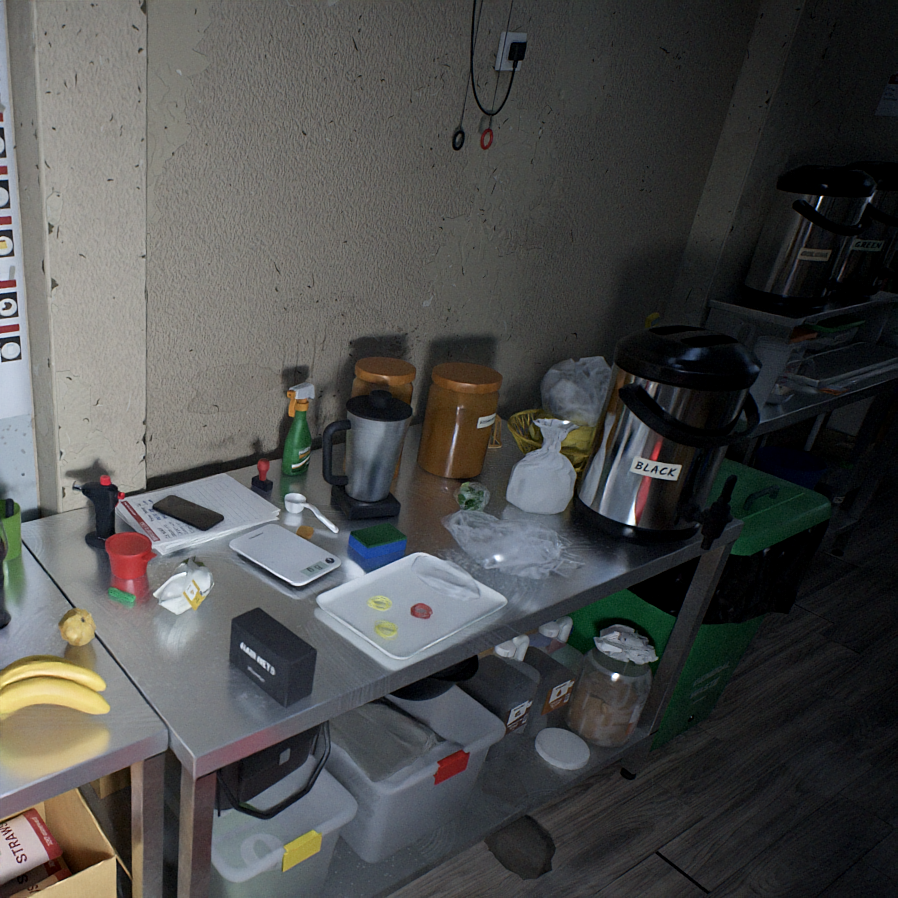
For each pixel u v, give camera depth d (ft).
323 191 6.382
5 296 5.428
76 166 4.921
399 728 5.527
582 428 6.446
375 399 5.614
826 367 8.881
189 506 5.800
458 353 7.998
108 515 5.384
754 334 8.791
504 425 7.492
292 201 6.277
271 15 5.551
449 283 7.518
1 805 3.663
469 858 6.456
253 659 4.264
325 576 5.238
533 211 7.673
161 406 6.478
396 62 6.214
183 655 4.519
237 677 4.365
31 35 4.505
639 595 6.857
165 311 6.124
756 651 8.820
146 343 5.731
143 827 4.279
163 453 6.690
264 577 5.216
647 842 6.619
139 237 5.329
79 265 5.202
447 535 5.721
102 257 5.258
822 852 6.562
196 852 4.216
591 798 7.007
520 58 6.642
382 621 4.804
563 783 6.427
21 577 5.169
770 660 8.690
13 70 4.833
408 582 5.170
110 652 4.545
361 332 7.230
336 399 7.429
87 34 4.631
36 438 6.016
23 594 5.006
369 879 5.641
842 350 9.435
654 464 5.330
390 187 6.700
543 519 5.947
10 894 5.336
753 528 6.280
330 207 6.481
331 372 7.254
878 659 8.736
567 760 6.553
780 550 6.595
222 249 6.144
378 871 5.698
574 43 7.035
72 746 3.907
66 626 4.425
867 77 9.567
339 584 5.160
